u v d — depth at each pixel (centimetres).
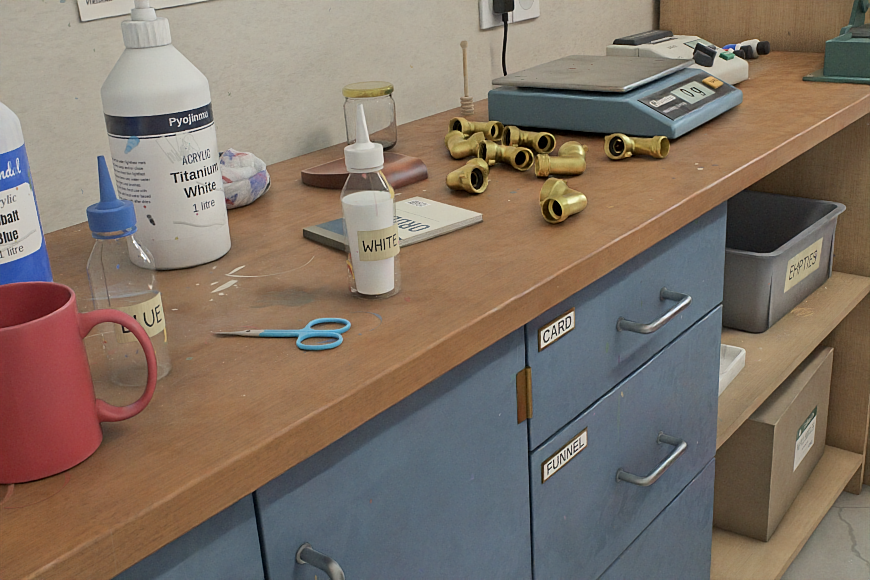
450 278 86.6
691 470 125.3
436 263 90.4
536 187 112.1
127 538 54.7
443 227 97.9
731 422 143.5
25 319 63.2
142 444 62.2
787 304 176.5
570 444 98.0
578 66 145.8
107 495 56.9
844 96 149.0
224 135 126.0
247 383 69.5
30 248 79.7
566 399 96.0
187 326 79.9
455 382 80.7
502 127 134.5
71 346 58.8
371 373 69.8
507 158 120.6
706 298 119.1
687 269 113.2
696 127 135.5
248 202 111.6
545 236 95.8
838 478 197.5
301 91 134.9
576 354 96.0
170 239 91.6
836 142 188.6
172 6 116.5
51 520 54.9
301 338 75.5
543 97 134.8
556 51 182.9
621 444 107.6
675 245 109.4
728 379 153.9
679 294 107.5
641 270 103.9
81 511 55.5
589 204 104.8
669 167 116.8
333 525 71.7
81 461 60.4
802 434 188.1
